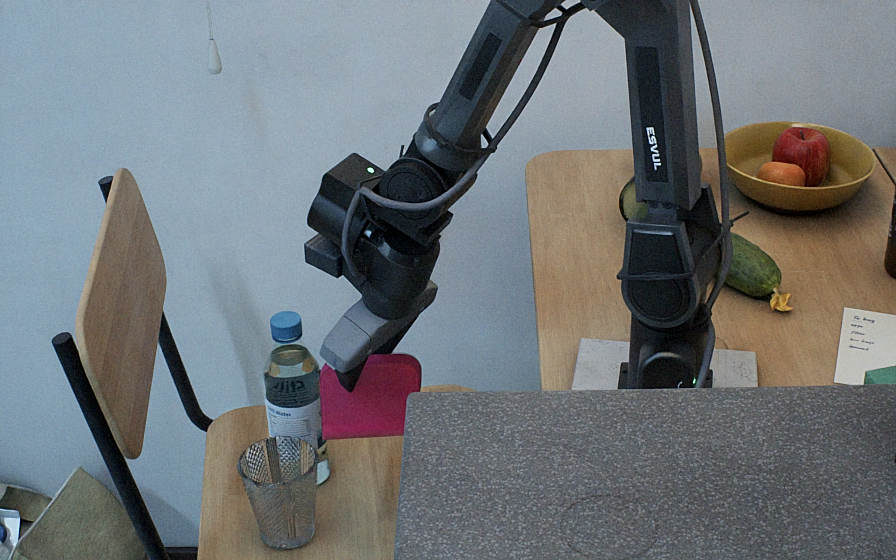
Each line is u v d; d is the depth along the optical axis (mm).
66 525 1732
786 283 1207
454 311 1668
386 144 1545
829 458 721
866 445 730
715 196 1375
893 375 949
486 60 928
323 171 1566
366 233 1069
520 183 1569
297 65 1494
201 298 1665
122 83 1509
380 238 1060
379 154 1552
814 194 1280
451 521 684
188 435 1785
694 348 971
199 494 1842
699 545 661
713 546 659
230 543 1323
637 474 715
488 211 1590
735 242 1188
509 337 1687
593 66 1487
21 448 1807
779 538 662
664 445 738
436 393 791
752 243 1190
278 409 1340
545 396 785
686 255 908
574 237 1301
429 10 1456
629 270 935
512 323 1676
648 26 855
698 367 985
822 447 730
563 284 1218
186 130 1540
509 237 1609
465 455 735
